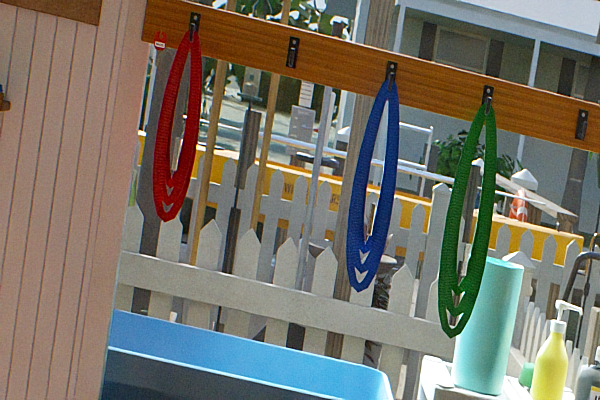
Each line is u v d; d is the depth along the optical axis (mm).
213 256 5325
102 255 3269
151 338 3887
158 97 8364
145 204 8407
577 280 9183
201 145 9263
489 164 3296
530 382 3766
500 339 3531
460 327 3328
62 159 3237
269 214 8914
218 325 8282
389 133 3265
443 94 3300
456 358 3562
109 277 3275
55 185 3241
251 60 3245
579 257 6577
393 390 5448
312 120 11558
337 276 5408
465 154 3287
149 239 8419
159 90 8361
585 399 3093
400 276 5408
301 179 8914
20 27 3198
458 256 9068
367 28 5329
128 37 3227
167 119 3207
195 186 8849
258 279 8947
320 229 8958
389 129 3264
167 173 3226
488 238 3315
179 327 3896
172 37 3221
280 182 8902
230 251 8981
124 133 3247
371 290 5401
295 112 11537
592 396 3087
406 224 9189
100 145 3244
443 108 3303
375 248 3284
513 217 11649
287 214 8943
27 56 3206
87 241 3262
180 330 3896
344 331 5367
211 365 3909
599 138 3349
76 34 3213
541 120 3330
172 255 5309
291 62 3210
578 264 6597
